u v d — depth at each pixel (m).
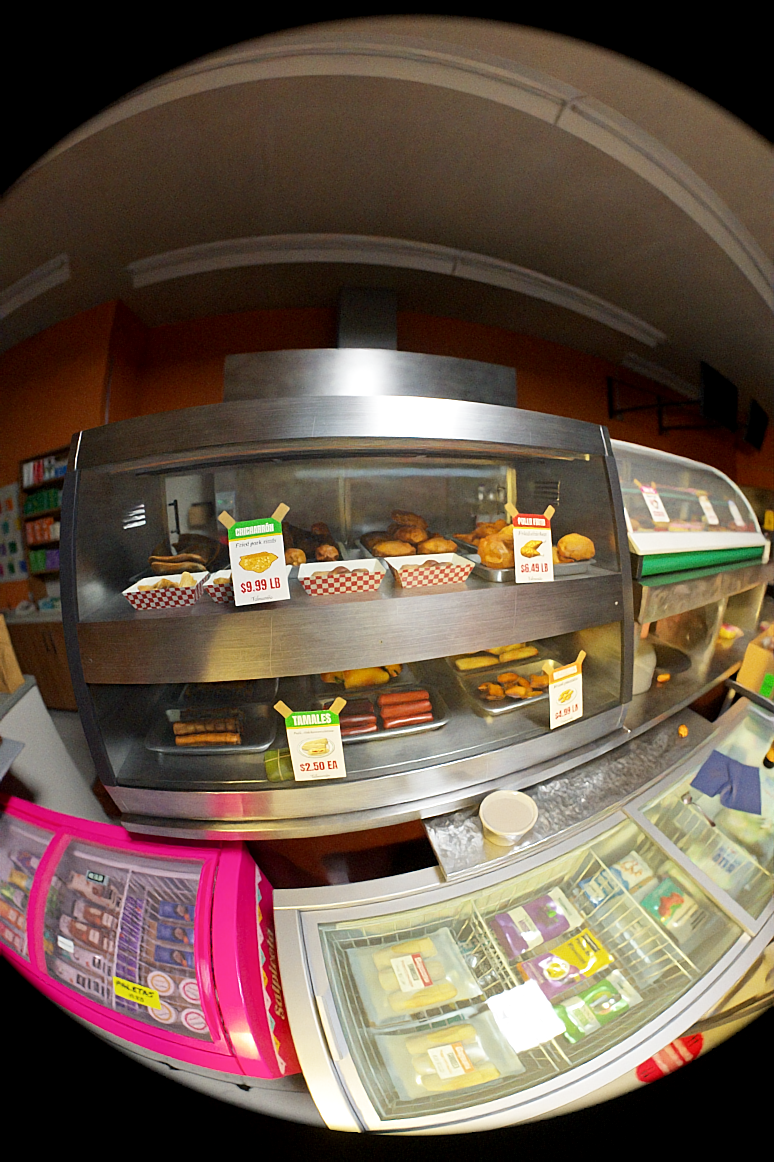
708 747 0.756
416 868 0.845
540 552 0.692
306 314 2.596
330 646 0.571
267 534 0.552
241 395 1.845
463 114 0.485
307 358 1.902
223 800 0.507
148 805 0.462
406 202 1.232
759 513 4.703
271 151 0.635
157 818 0.475
